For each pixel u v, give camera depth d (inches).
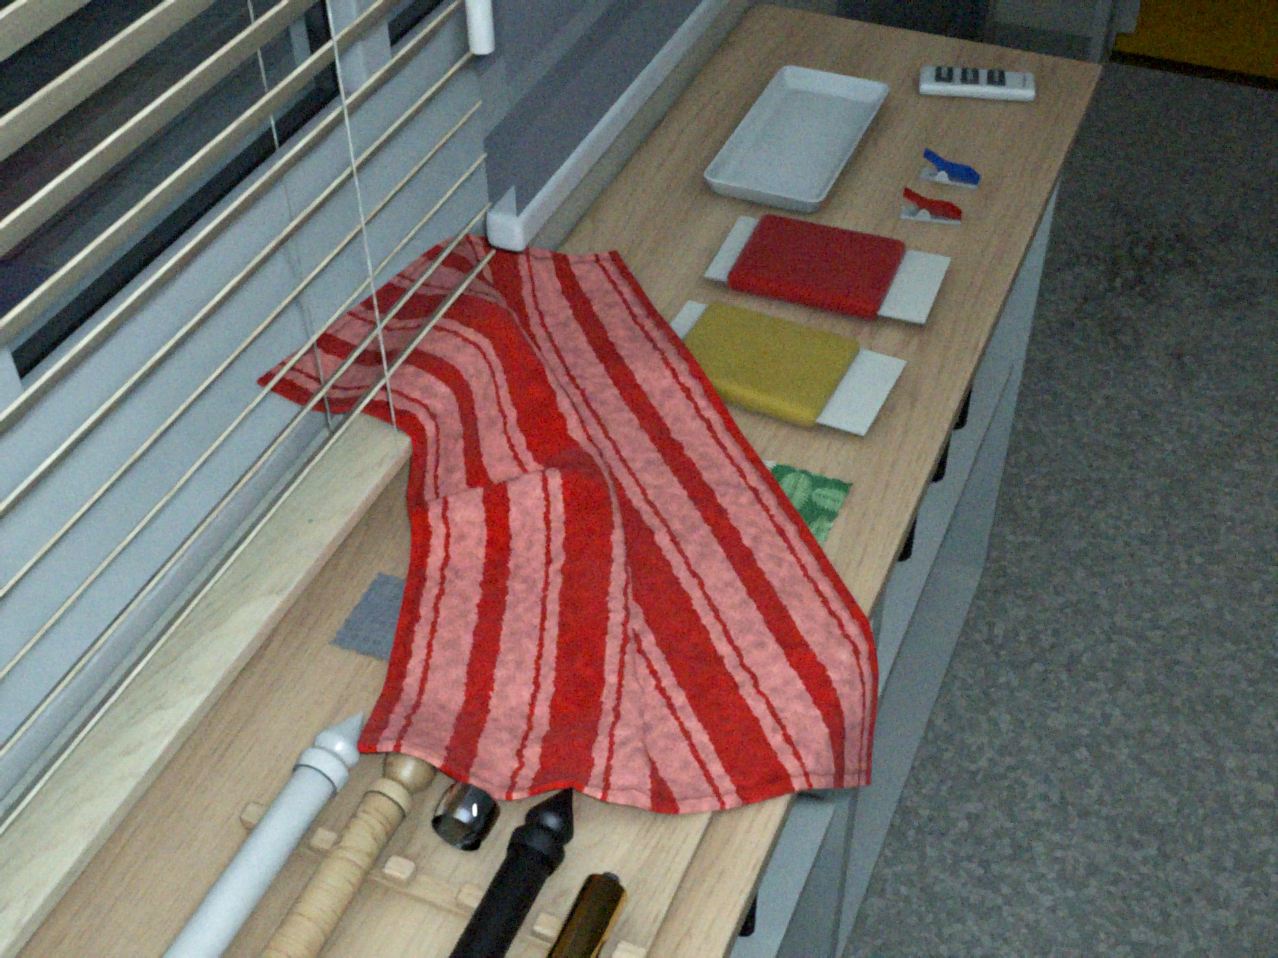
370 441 44.24
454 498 45.77
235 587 40.18
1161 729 83.41
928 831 78.92
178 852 38.78
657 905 37.18
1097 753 82.32
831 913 63.33
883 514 47.19
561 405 48.81
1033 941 74.37
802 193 59.74
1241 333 108.14
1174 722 83.74
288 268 52.08
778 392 50.06
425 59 59.33
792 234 56.50
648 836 38.59
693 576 44.98
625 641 42.54
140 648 41.57
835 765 41.17
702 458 48.74
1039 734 83.26
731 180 60.46
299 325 49.81
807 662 42.65
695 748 40.60
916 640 83.59
